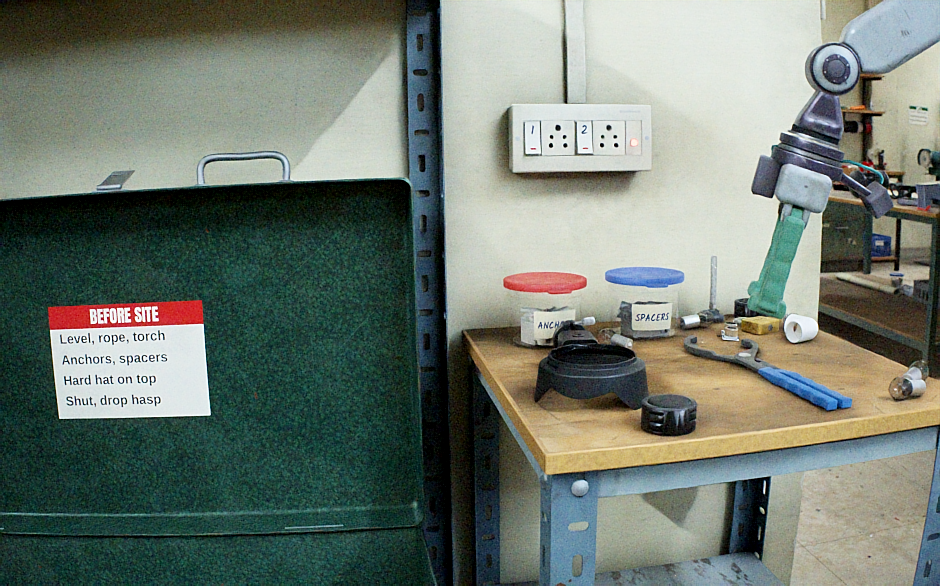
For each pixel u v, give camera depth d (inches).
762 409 30.49
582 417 30.54
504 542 48.08
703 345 40.33
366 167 43.50
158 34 40.73
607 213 45.78
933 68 288.58
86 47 40.22
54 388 39.29
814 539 89.54
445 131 43.79
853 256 268.88
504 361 38.45
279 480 41.42
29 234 38.41
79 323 39.19
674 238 46.58
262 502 41.40
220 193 39.69
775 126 46.43
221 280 40.09
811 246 47.98
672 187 46.09
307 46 42.03
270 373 40.86
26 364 38.96
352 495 42.03
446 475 46.22
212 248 39.88
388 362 41.66
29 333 38.85
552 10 43.55
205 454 40.75
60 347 39.14
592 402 32.23
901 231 296.89
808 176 28.57
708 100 45.60
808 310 48.62
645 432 28.73
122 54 40.60
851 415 29.21
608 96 44.74
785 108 46.35
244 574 39.49
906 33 27.42
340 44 42.26
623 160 43.85
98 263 39.09
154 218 39.32
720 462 28.69
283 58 41.95
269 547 39.45
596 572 49.33
